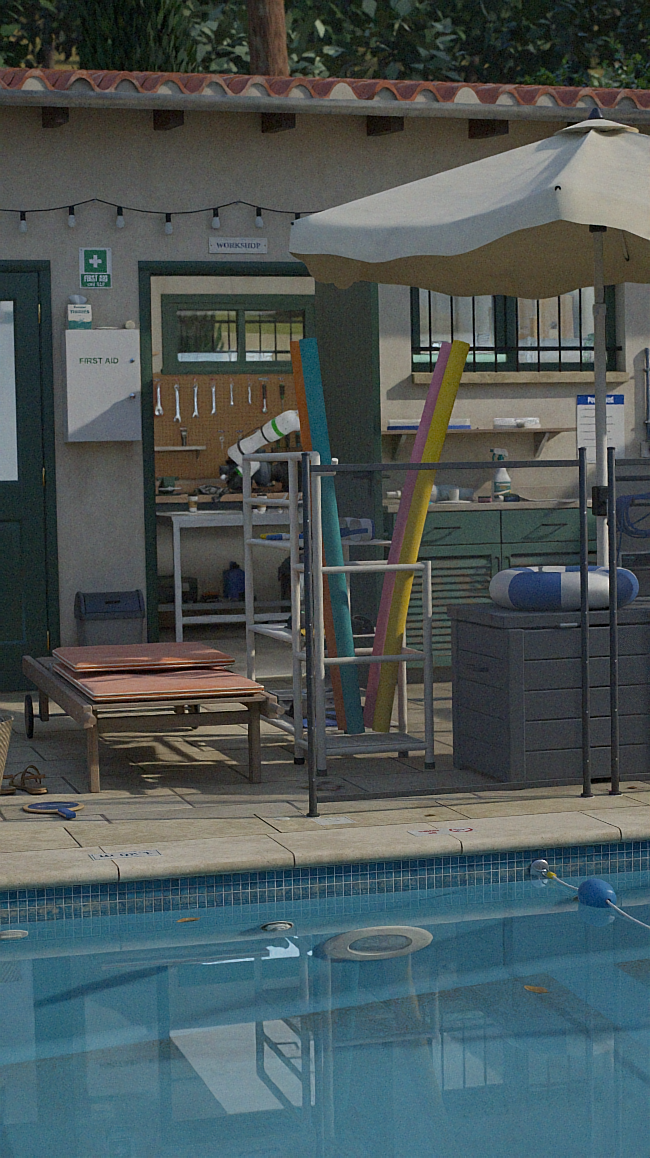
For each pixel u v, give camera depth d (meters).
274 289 13.713
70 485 9.776
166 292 13.505
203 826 6.066
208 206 9.900
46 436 9.720
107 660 7.111
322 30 33.765
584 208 6.746
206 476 13.617
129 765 7.339
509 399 10.393
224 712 6.838
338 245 7.428
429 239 7.157
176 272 9.872
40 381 9.713
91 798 6.618
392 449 10.221
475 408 10.343
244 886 5.604
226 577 13.450
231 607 12.737
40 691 8.088
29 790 6.734
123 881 5.488
